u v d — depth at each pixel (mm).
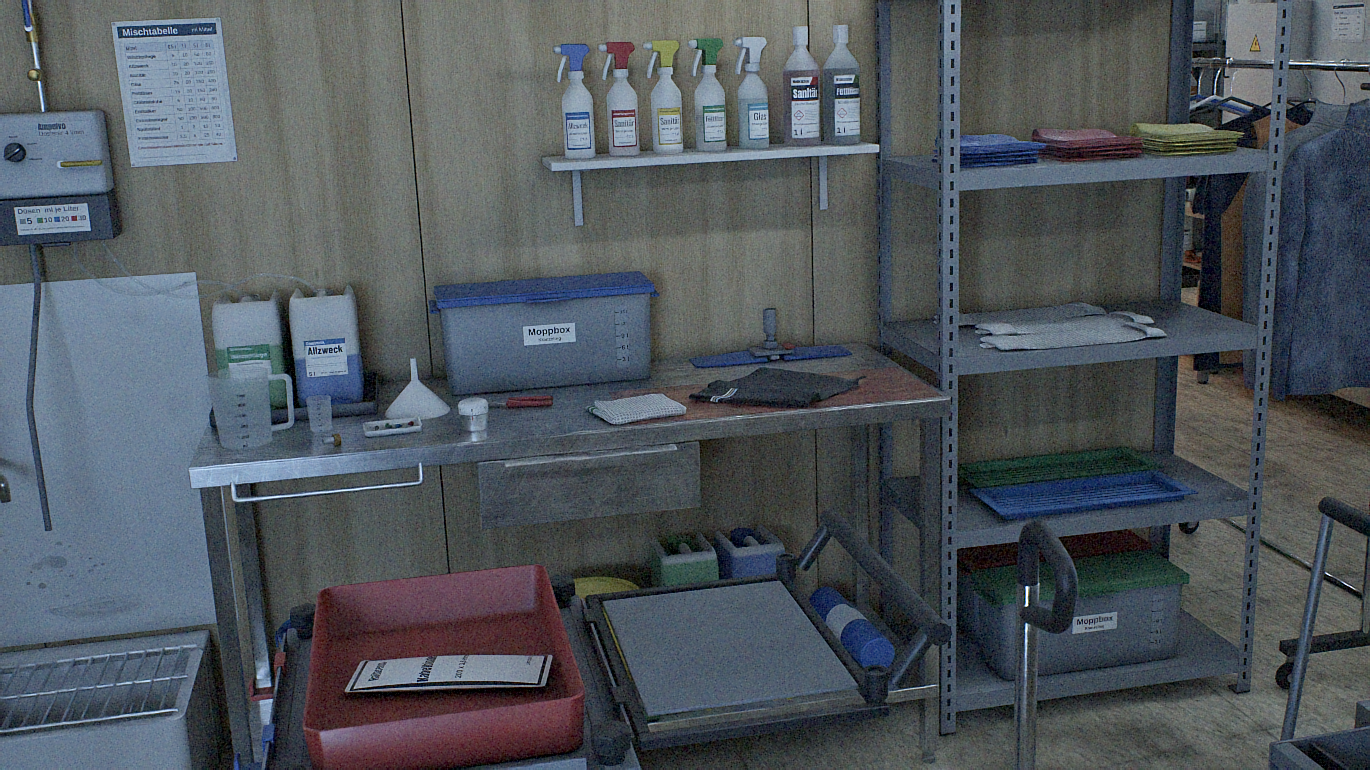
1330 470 5391
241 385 2905
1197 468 3787
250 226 3324
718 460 3701
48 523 3095
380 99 3319
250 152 3286
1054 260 3769
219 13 3204
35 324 3139
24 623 3424
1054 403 3866
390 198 3376
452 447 2927
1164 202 3797
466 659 1751
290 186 3322
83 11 3145
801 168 3568
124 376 3341
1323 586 4317
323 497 3507
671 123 3337
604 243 3507
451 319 3258
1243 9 6891
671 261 3553
